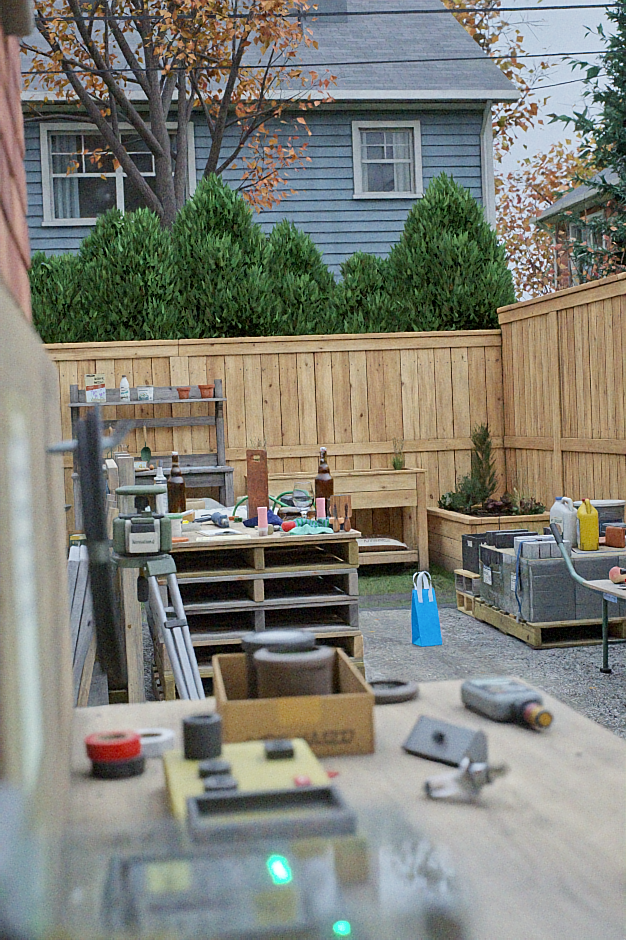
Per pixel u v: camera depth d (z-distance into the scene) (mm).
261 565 5384
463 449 10945
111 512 5315
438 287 11739
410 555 10271
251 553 5483
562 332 9549
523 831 1230
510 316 10649
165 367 10539
